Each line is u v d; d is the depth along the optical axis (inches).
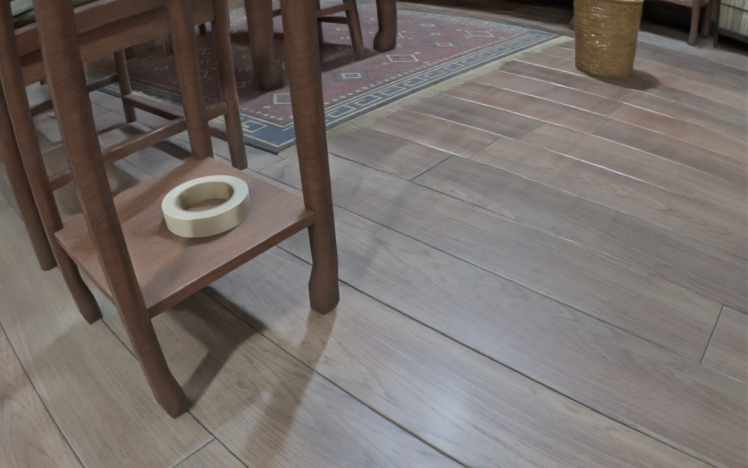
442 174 43.68
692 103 57.84
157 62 81.04
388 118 54.00
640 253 33.63
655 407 23.27
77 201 43.51
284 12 22.26
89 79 78.08
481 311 30.09
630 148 46.97
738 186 40.68
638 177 42.28
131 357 27.94
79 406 24.82
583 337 27.77
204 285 23.49
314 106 24.44
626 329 27.96
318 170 26.05
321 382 26.35
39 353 27.99
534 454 22.03
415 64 68.89
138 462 22.18
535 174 43.13
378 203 40.33
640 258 33.18
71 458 21.99
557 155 45.93
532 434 22.95
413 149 47.69
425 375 26.46
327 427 24.03
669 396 23.68
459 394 25.30
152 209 28.33
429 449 22.75
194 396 25.66
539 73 65.85
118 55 54.32
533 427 23.28
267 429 23.98
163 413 24.72
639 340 27.14
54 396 25.28
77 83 15.89
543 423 23.40
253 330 29.63
